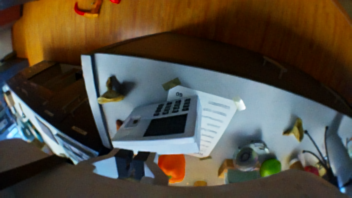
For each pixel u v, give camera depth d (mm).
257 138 286
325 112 197
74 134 464
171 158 311
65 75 1075
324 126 215
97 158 70
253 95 235
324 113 199
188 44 493
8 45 1317
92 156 434
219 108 266
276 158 313
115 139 216
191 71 240
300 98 208
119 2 888
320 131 227
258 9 739
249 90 233
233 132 291
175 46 416
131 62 256
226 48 591
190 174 425
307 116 221
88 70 274
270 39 828
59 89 959
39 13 1039
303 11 582
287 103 223
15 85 672
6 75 1043
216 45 619
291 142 271
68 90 769
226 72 230
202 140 322
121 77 278
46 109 559
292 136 260
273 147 292
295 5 591
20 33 1307
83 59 262
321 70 753
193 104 234
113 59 260
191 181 456
